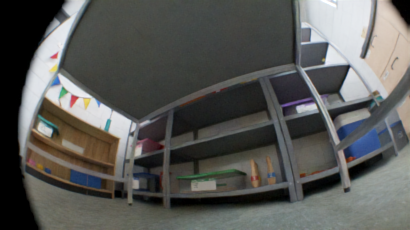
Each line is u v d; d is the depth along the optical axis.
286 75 0.881
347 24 0.714
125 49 0.413
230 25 0.440
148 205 0.888
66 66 0.238
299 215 0.319
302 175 0.650
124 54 0.436
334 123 0.743
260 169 1.128
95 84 0.507
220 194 0.714
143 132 1.448
